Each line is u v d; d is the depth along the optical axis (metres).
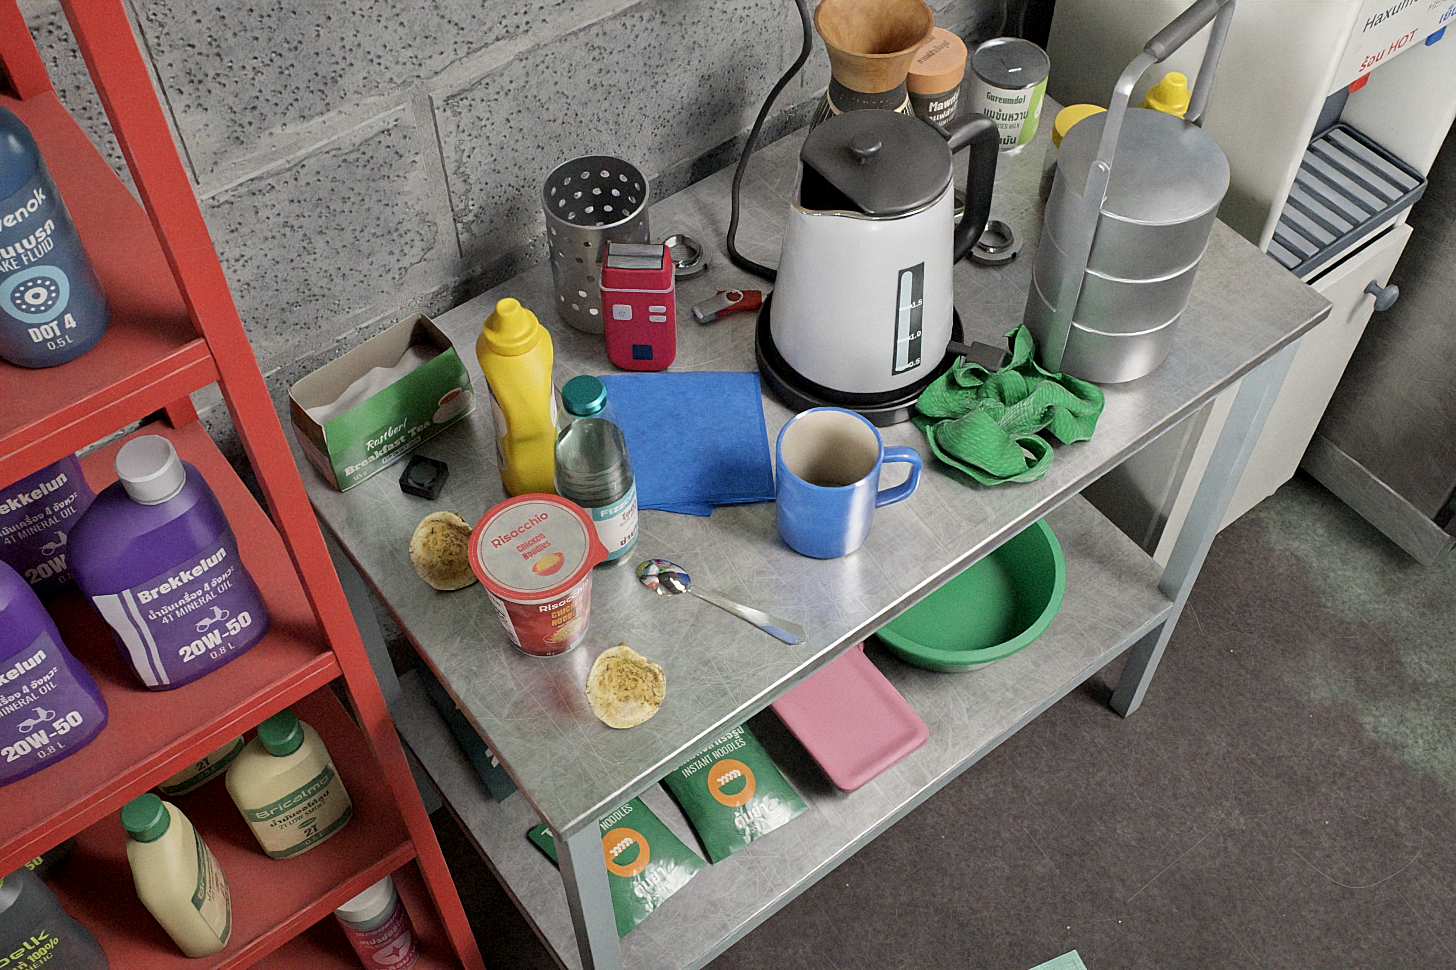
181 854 1.249
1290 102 1.398
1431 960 1.787
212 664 1.116
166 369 0.846
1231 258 1.407
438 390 1.247
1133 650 1.874
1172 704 1.989
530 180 1.379
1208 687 2.004
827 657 1.168
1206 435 1.758
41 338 0.830
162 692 1.116
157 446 0.982
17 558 1.111
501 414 1.154
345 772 1.450
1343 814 1.897
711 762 1.599
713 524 1.229
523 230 1.420
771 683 1.143
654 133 1.442
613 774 1.099
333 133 1.208
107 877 1.388
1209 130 1.497
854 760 1.571
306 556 1.027
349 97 1.191
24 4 0.984
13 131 0.760
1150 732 1.965
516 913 1.823
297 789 1.317
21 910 1.179
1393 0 1.336
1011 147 1.491
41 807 1.062
